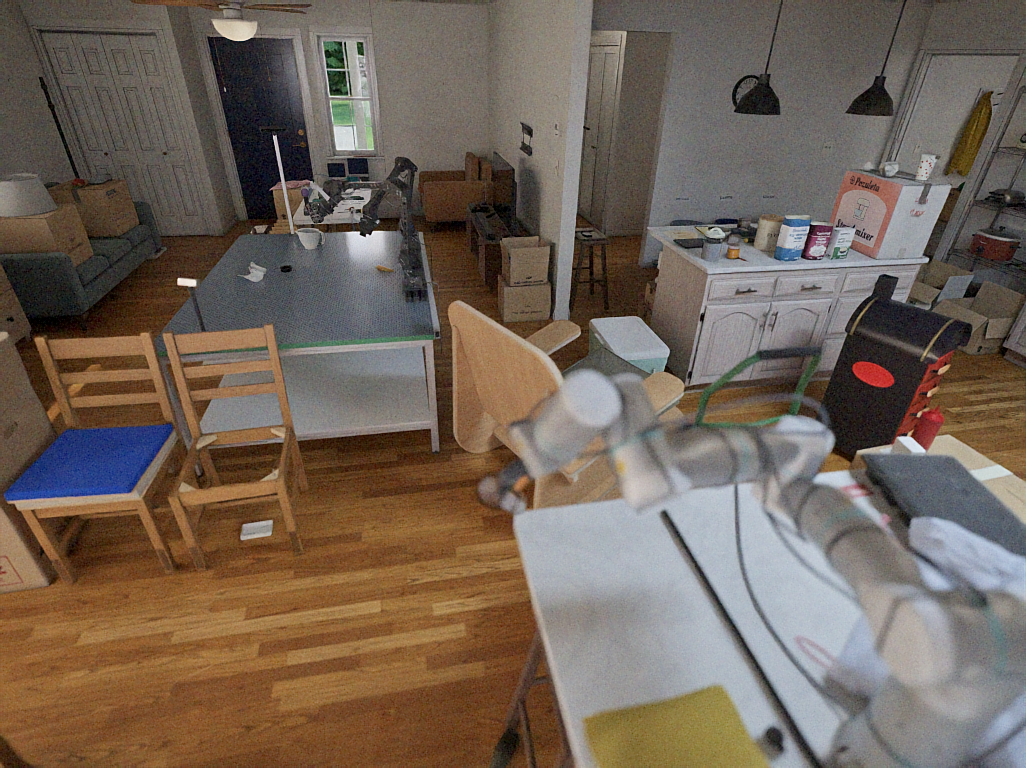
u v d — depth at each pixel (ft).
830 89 17.564
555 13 13.029
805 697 3.402
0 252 13.297
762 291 10.876
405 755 5.794
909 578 2.544
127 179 20.110
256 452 10.081
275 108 21.814
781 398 2.797
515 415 8.479
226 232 21.845
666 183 18.085
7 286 12.839
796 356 5.271
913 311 9.043
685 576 4.177
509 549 8.242
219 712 6.124
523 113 17.023
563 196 13.689
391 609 7.307
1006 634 2.270
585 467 7.668
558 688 3.447
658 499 2.875
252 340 7.785
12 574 7.254
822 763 3.083
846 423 10.054
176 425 8.047
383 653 6.770
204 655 6.694
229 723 6.027
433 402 9.597
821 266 10.832
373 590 7.558
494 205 18.301
